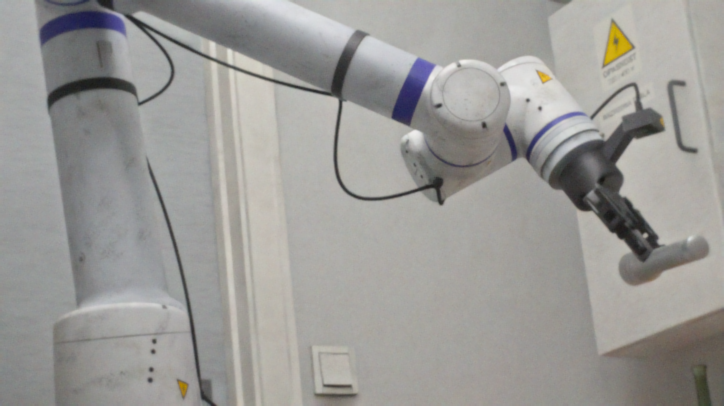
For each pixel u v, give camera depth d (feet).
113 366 5.910
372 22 10.001
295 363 8.877
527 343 9.802
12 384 8.344
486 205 9.989
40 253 8.659
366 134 9.698
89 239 6.802
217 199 9.252
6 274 8.522
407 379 9.278
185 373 6.068
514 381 9.660
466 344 9.569
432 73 6.655
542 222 10.174
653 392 9.601
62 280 8.673
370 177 9.609
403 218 9.635
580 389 9.895
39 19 7.202
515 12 10.642
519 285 9.916
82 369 5.936
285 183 9.290
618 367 9.892
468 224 9.869
